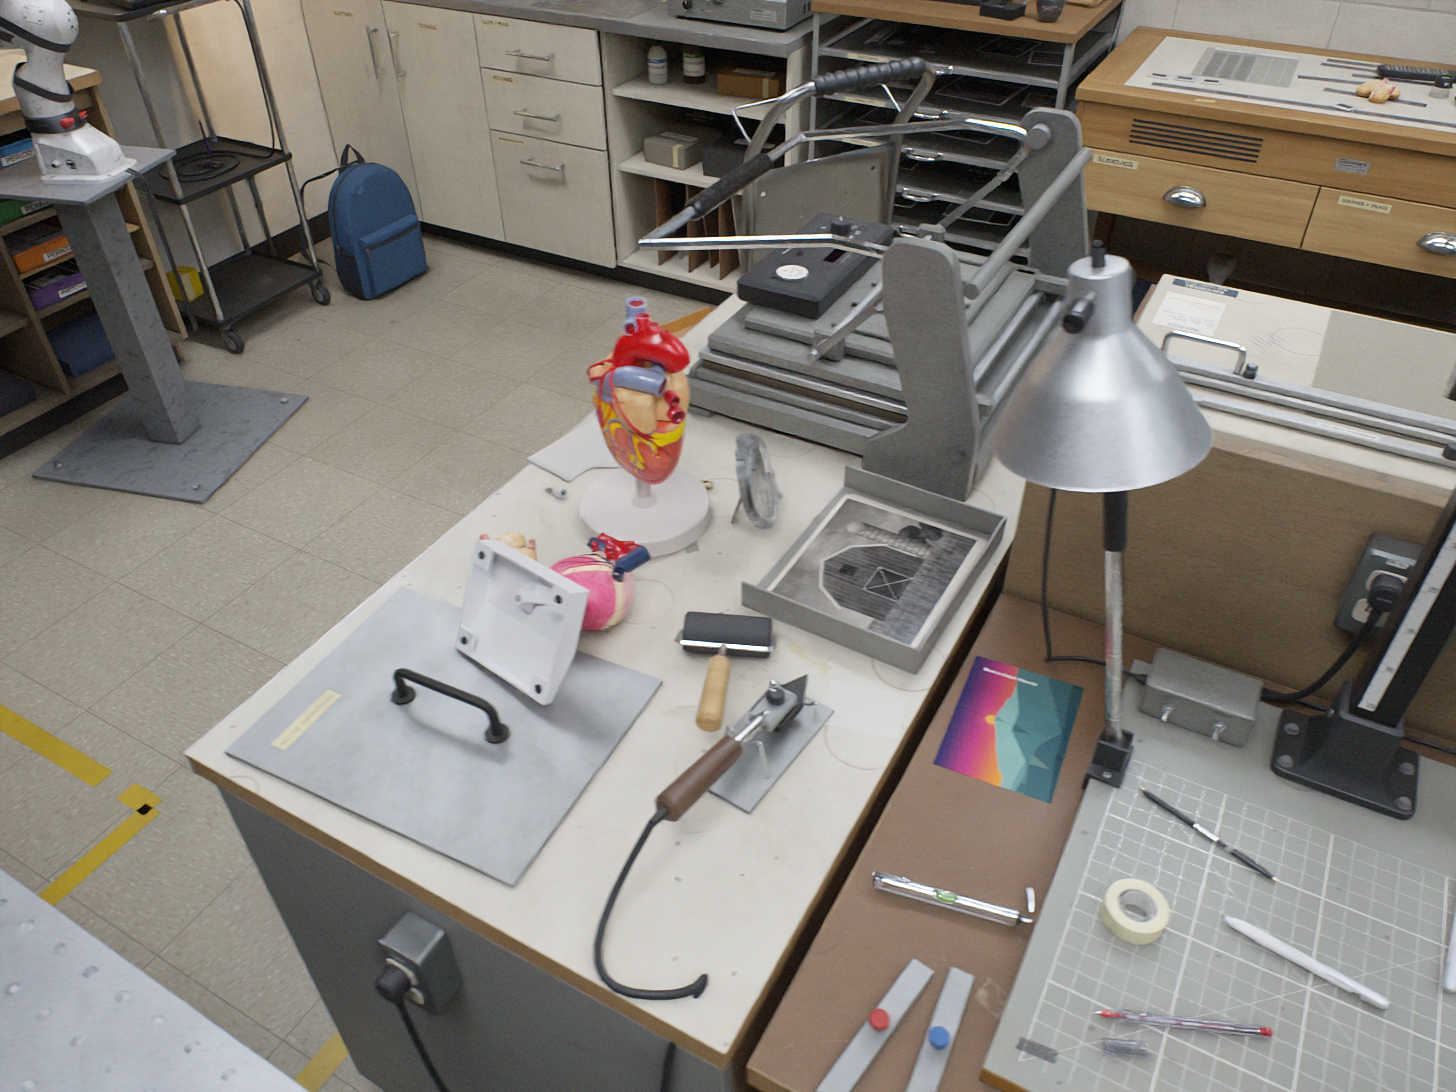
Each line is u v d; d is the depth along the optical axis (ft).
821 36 10.253
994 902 3.360
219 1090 3.190
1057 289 5.776
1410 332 5.289
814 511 4.907
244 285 11.867
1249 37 9.719
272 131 10.905
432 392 10.742
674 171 11.405
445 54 11.641
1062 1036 2.937
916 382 4.646
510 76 11.384
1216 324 5.373
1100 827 3.462
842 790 3.699
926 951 3.235
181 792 6.958
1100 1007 2.999
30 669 7.825
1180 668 3.794
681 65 11.694
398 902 3.621
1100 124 8.745
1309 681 3.996
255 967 6.016
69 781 7.033
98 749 7.240
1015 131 5.598
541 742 3.851
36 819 6.801
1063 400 2.607
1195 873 3.327
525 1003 3.567
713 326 6.273
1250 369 4.799
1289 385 4.767
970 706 3.987
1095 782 3.601
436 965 3.561
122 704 7.553
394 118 12.526
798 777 3.744
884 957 3.222
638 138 11.765
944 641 4.253
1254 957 3.109
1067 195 5.714
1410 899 3.247
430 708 3.981
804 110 10.411
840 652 4.212
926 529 4.771
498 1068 4.126
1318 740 3.607
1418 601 3.121
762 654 4.120
